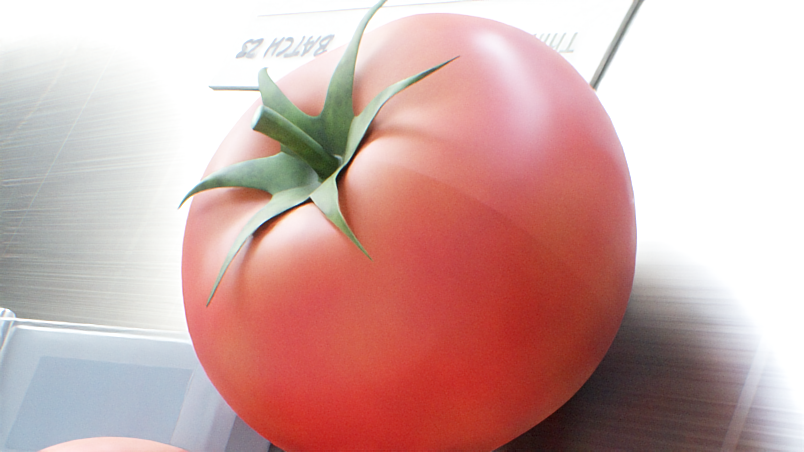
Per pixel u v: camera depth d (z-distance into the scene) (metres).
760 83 0.154
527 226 0.118
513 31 0.131
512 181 0.118
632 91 0.170
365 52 0.133
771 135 0.148
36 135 0.324
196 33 0.284
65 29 0.350
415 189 0.118
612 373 0.147
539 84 0.125
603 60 0.176
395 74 0.127
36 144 0.321
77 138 0.303
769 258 0.140
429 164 0.118
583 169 0.123
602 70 0.176
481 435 0.129
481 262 0.117
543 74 0.127
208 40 0.277
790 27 0.155
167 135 0.268
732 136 0.153
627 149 0.165
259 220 0.127
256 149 0.137
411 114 0.124
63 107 0.320
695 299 0.144
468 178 0.117
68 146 0.305
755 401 0.132
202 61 0.274
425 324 0.117
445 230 0.117
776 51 0.154
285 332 0.122
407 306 0.117
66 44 0.343
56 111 0.322
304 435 0.130
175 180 0.254
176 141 0.263
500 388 0.123
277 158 0.135
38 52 0.357
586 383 0.149
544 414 0.133
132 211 0.261
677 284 0.147
